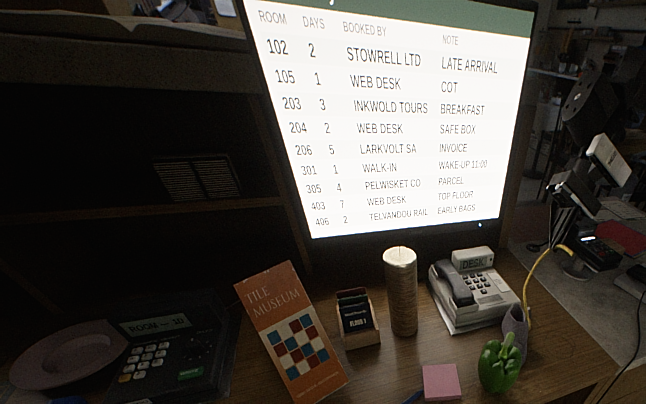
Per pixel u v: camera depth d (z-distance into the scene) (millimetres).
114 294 587
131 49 376
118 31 374
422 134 513
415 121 496
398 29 413
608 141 421
